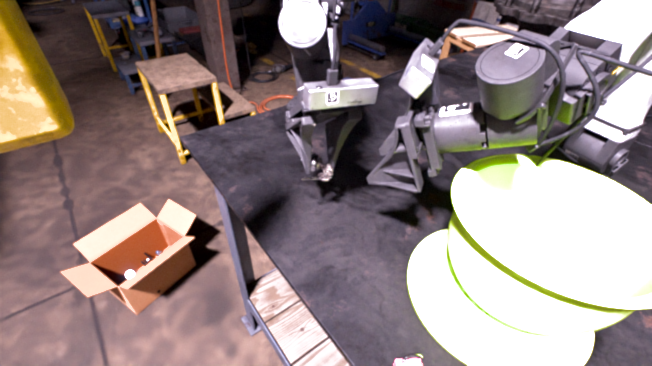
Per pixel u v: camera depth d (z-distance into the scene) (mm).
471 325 428
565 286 463
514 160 467
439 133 393
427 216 593
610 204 426
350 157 728
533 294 333
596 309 317
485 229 522
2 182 1936
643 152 769
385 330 431
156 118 2288
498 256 330
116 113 2595
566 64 309
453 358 406
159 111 2636
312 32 389
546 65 313
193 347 1242
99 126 2440
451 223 433
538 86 308
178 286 1437
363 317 444
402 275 496
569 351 406
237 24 4597
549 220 494
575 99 338
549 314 339
